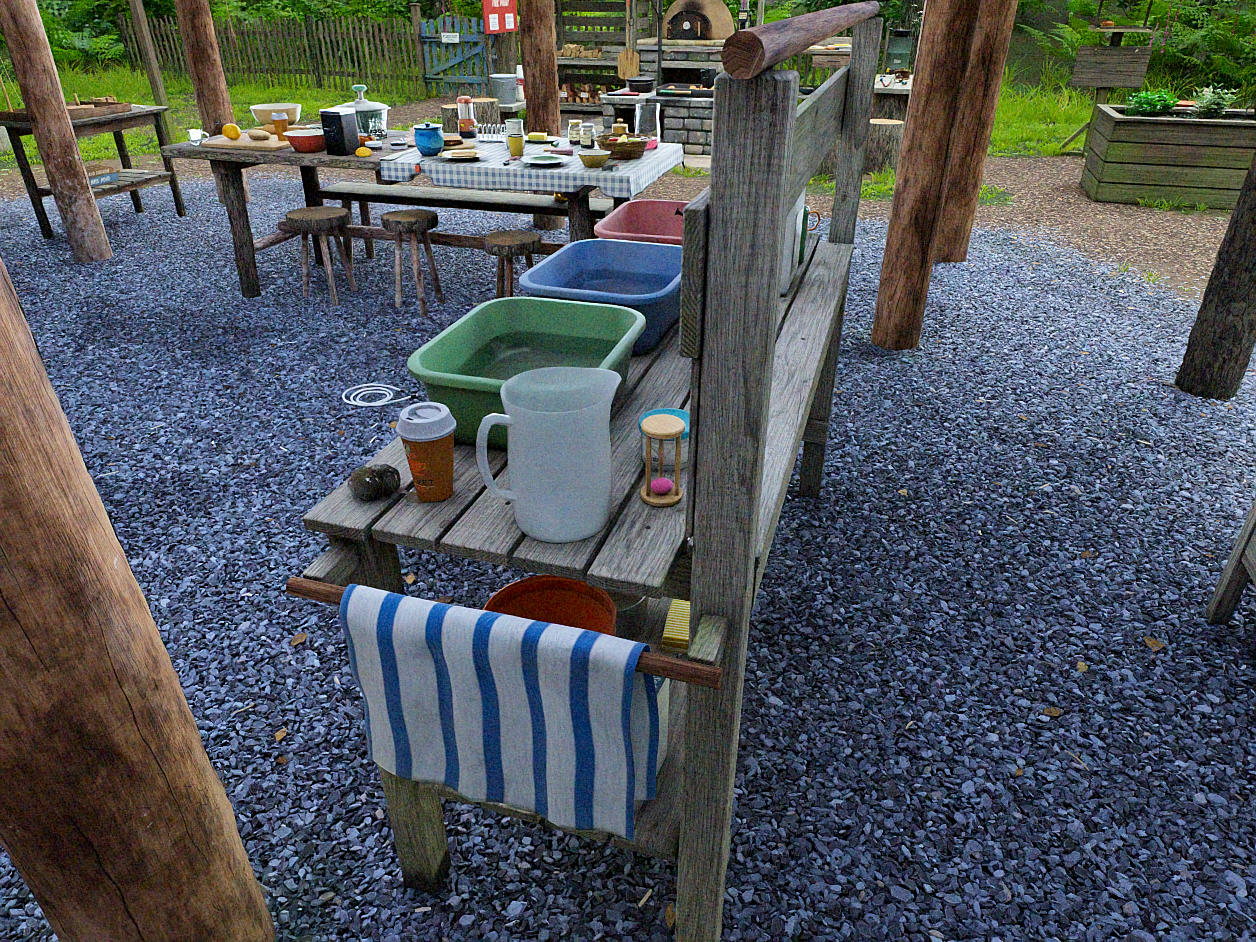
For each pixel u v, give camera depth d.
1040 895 1.513
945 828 1.633
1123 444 3.002
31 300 4.403
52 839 1.054
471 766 1.094
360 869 1.559
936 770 1.783
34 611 0.930
